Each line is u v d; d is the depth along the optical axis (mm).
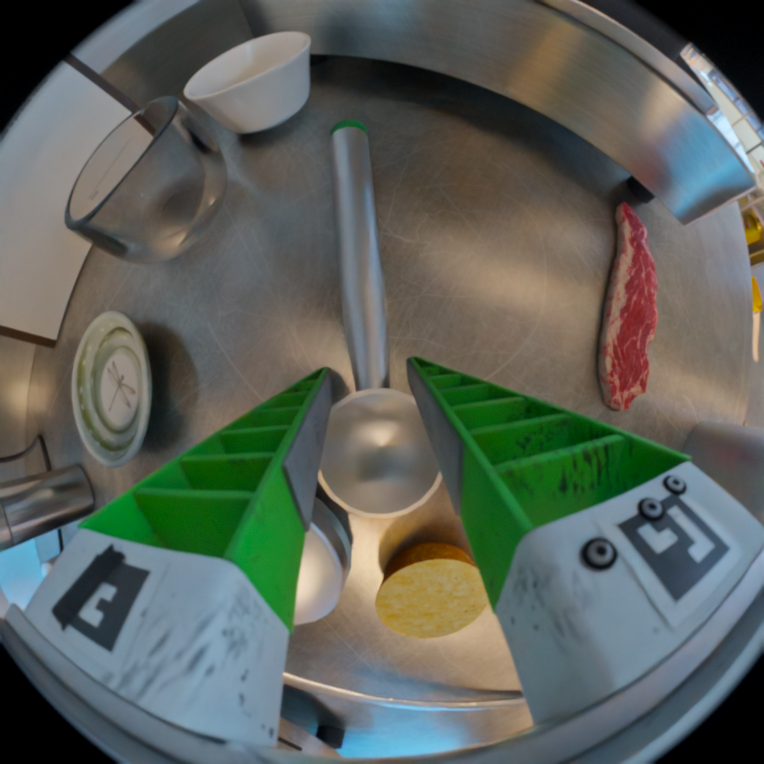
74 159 79
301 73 98
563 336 136
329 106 139
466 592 114
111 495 143
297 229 139
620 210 126
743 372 129
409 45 96
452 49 90
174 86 128
